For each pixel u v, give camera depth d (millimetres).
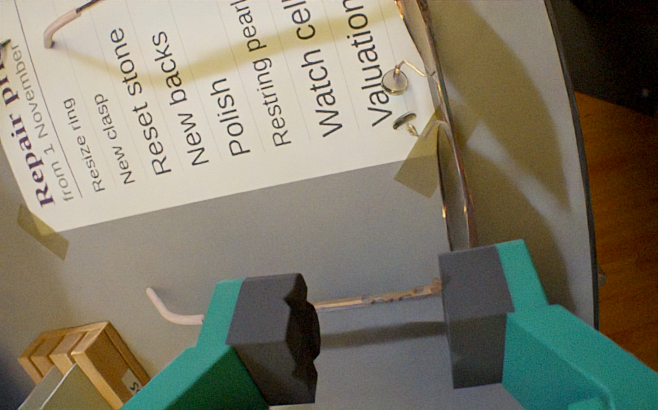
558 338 55
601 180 1008
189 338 241
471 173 177
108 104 190
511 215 181
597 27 855
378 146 178
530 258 69
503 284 66
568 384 52
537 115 162
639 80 880
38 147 207
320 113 177
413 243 194
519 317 60
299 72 171
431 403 232
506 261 70
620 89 900
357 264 202
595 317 193
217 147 190
